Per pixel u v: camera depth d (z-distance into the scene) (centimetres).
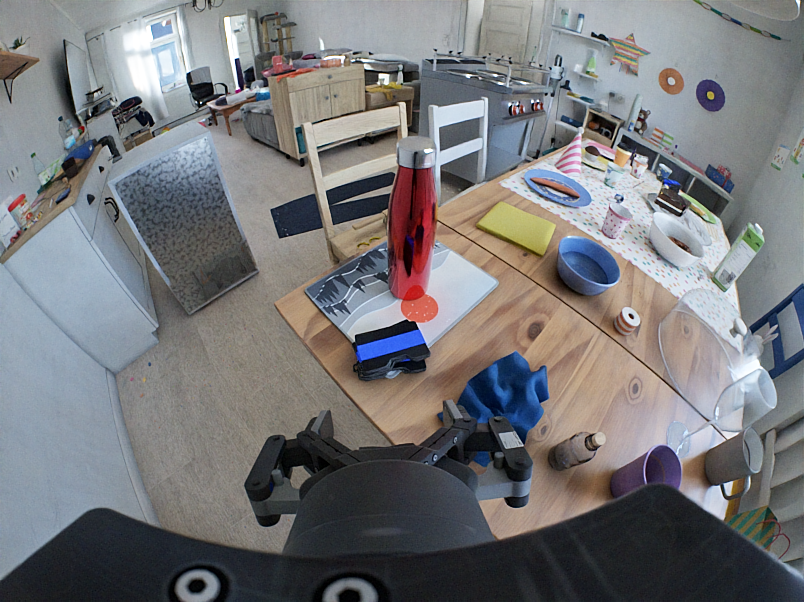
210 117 405.1
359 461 12.2
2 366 33.2
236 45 463.6
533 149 275.1
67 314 77.5
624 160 97.4
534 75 220.9
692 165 145.3
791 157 55.9
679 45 103.0
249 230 186.5
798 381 34.2
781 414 35.0
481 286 52.6
